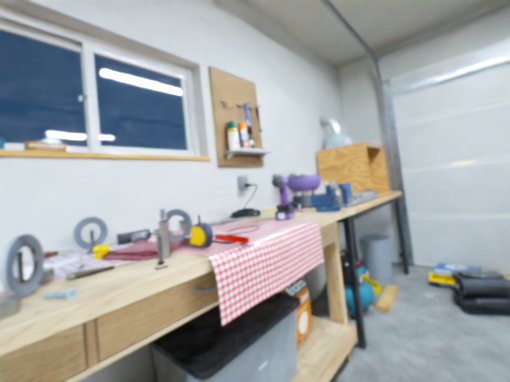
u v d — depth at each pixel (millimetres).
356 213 1719
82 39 1179
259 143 1905
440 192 2654
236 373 849
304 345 1310
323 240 1289
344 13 2296
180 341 917
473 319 1735
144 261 698
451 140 2576
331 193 1381
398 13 2378
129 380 1089
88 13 1127
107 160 1119
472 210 2489
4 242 850
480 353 1415
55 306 440
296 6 2140
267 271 785
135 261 709
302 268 938
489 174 2397
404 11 2358
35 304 460
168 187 1327
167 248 707
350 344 1391
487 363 1339
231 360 809
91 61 1203
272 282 795
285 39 2422
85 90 1190
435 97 2650
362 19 2411
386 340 1612
